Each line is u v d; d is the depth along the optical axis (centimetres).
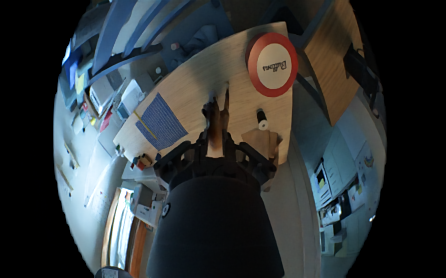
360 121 27.8
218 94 27.5
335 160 107.1
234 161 9.4
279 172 45.7
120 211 89.8
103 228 53.4
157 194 71.8
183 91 27.2
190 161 13.7
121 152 46.2
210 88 26.5
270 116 30.3
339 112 22.6
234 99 28.1
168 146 42.3
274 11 44.3
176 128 35.7
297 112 109.7
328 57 14.0
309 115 109.1
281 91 19.7
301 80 47.2
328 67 15.7
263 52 15.6
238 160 13.9
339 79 15.8
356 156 46.3
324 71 16.9
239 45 19.6
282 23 14.6
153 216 37.7
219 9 31.9
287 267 20.0
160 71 89.1
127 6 7.0
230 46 19.9
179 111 31.4
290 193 37.6
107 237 48.0
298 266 17.6
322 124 113.7
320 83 19.5
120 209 91.1
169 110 31.1
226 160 9.8
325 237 113.7
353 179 50.3
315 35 12.5
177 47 41.1
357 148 44.6
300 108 105.6
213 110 12.7
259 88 20.1
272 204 39.2
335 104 21.5
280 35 13.0
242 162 13.9
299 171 39.2
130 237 41.6
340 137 90.2
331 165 120.7
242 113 30.6
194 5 55.5
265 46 14.9
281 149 39.3
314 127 119.6
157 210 39.2
